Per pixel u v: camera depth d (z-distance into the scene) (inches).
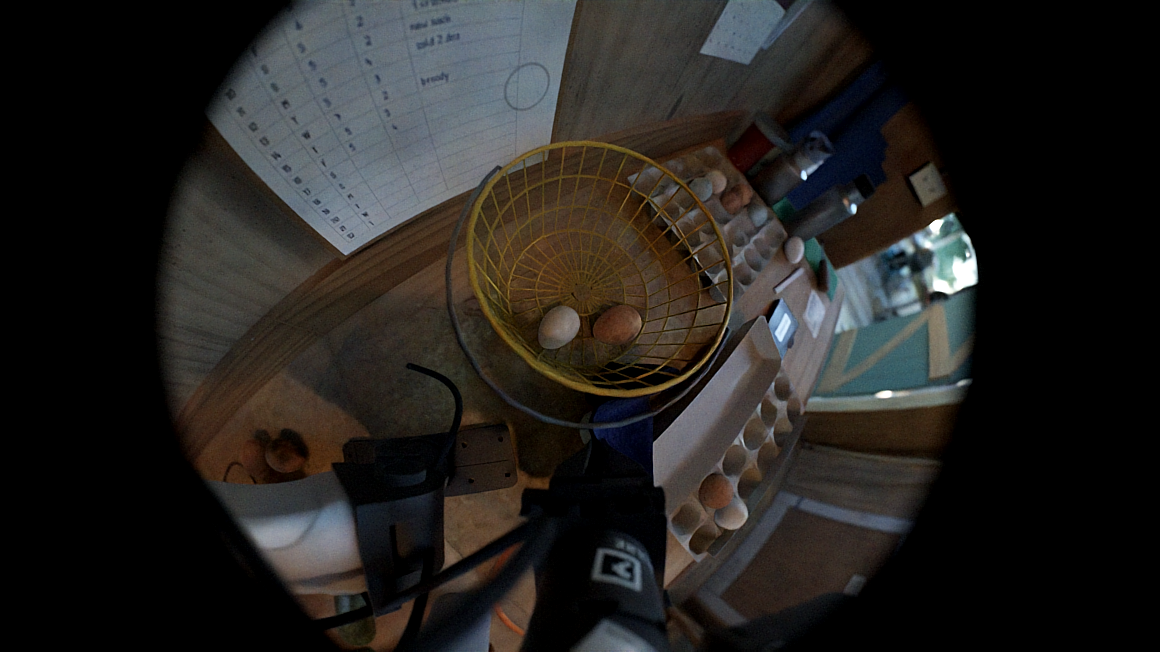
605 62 7.25
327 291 7.60
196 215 2.17
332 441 8.20
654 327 12.68
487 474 8.99
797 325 14.29
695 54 8.57
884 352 36.03
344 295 8.52
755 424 11.33
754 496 9.51
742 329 12.29
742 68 11.17
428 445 8.48
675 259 14.21
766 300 15.02
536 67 5.26
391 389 9.51
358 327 9.88
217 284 3.74
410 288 10.88
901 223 17.09
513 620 7.17
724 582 33.14
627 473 4.98
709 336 13.18
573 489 4.55
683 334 12.88
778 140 14.37
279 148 2.85
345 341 9.57
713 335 13.26
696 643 17.12
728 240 14.10
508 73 5.04
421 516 4.36
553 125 7.77
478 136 6.42
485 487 8.81
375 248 7.92
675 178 8.97
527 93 5.95
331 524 2.76
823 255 17.59
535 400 10.59
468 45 3.81
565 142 8.35
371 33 2.39
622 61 7.52
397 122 4.51
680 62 8.81
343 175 4.62
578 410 10.80
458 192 7.97
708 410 11.62
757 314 14.47
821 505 32.14
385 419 9.10
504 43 4.19
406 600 2.74
